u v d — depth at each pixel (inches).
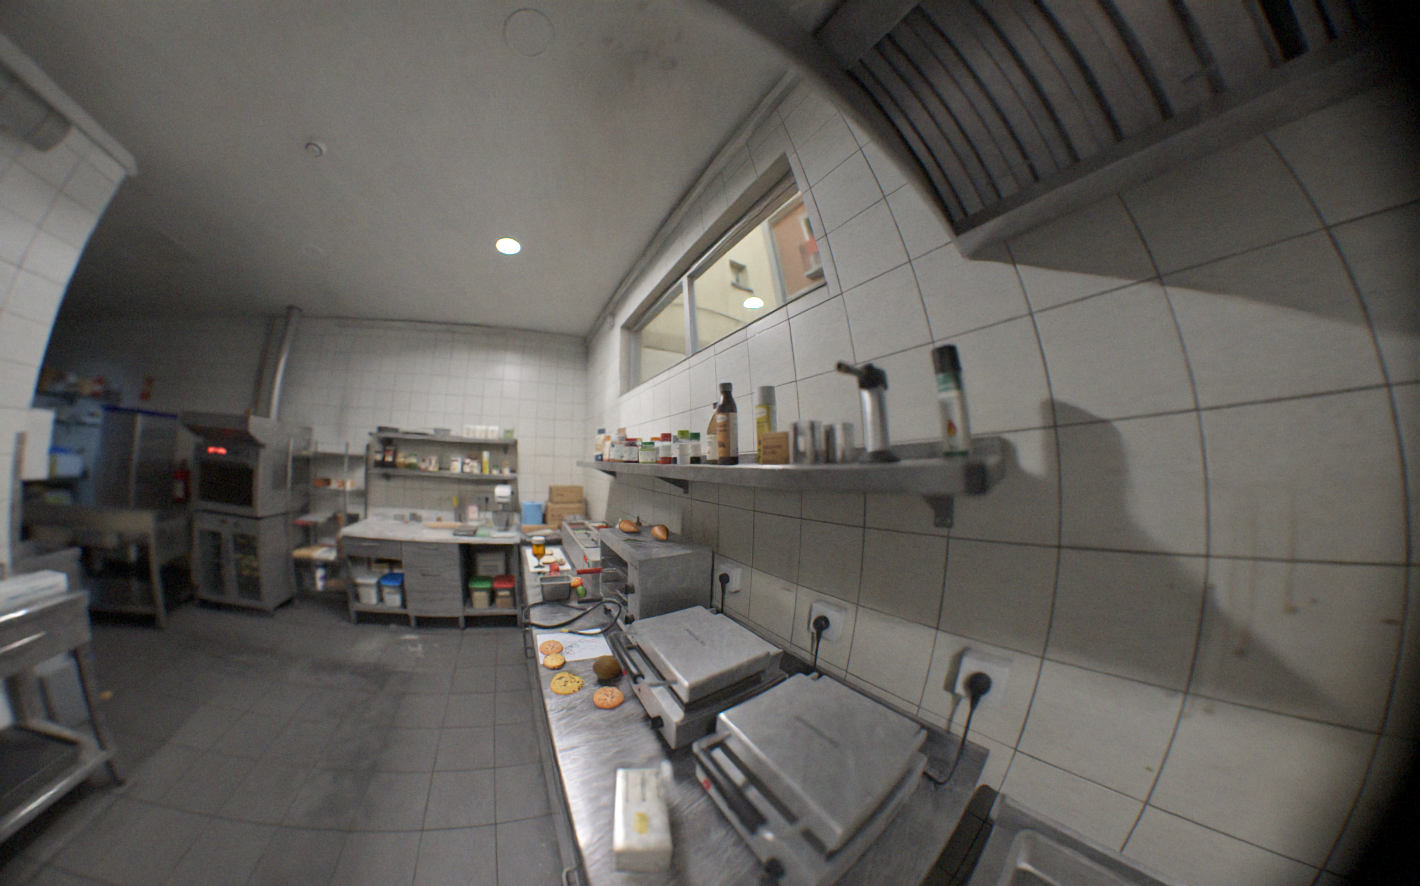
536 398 127.88
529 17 20.79
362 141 32.48
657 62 28.56
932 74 8.81
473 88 29.60
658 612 36.23
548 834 22.87
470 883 13.44
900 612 18.24
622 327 97.01
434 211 54.92
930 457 18.03
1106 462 7.09
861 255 24.05
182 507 54.39
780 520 33.34
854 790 7.96
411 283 82.61
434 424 109.92
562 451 129.30
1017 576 10.88
